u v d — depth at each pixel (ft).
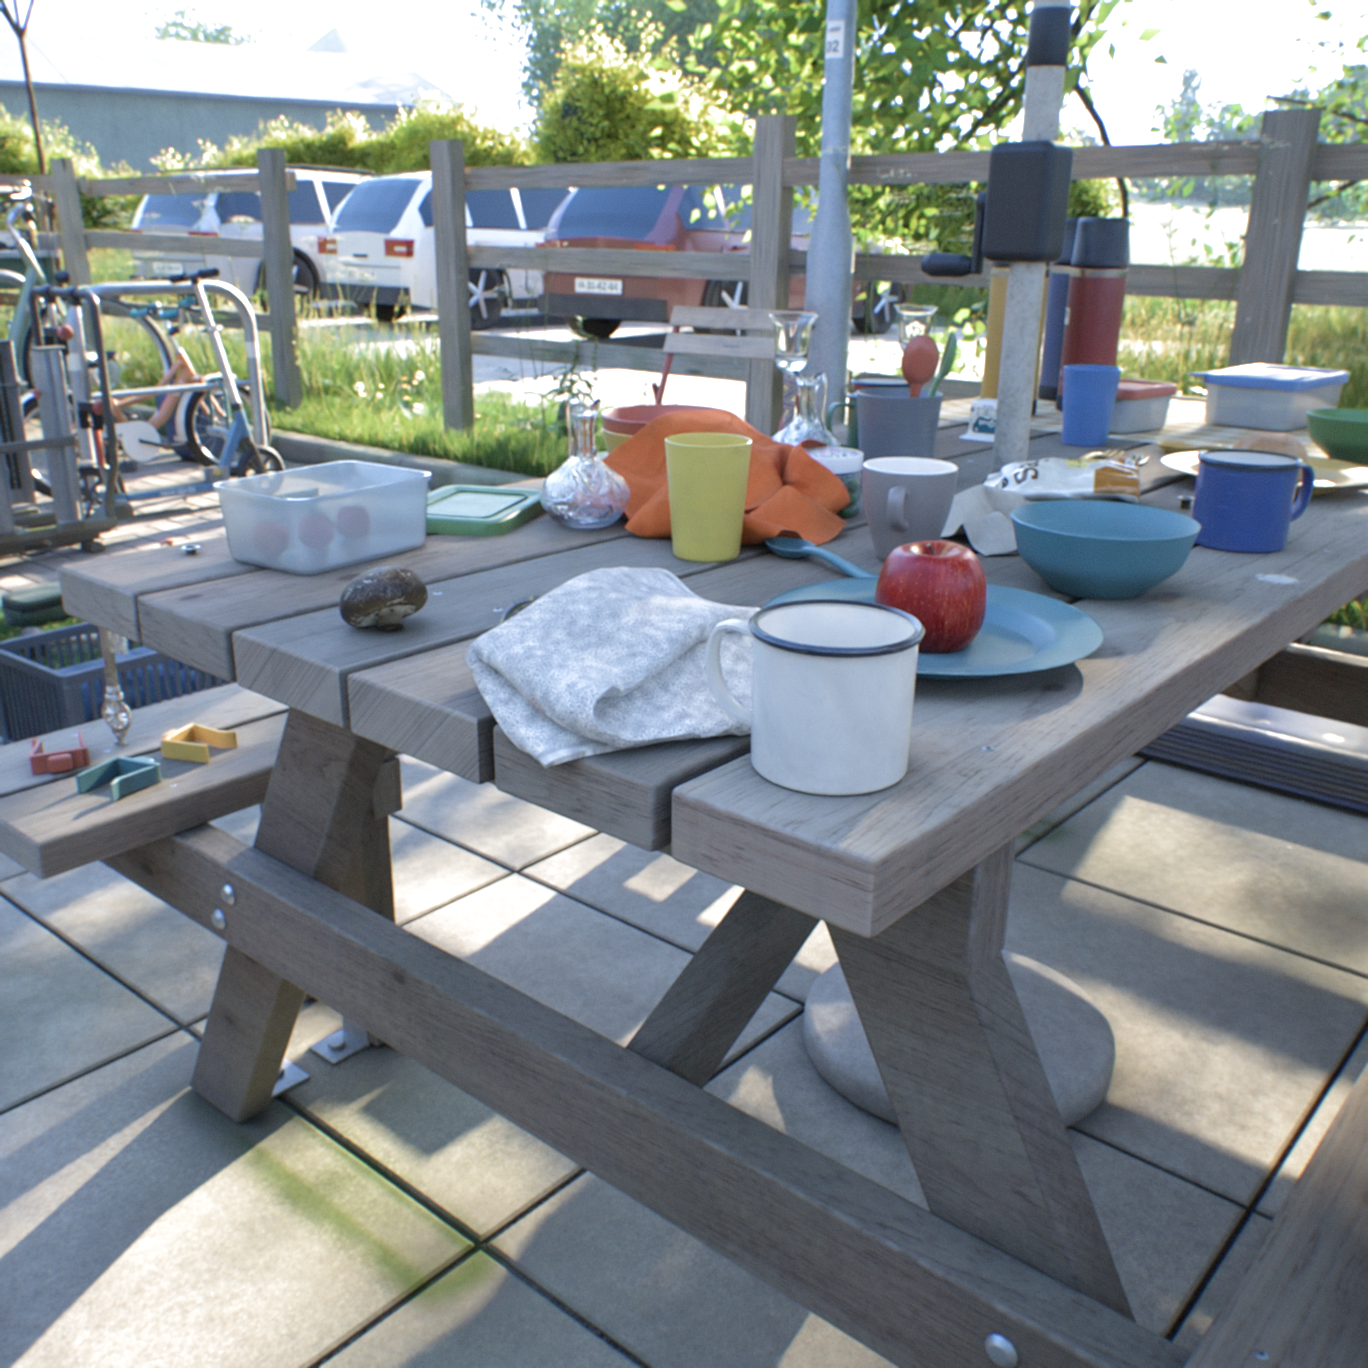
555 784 2.383
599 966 6.251
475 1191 4.788
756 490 4.234
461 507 4.157
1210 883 7.117
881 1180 4.871
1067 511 3.608
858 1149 5.033
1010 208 4.504
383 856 5.375
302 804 4.175
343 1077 5.416
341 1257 4.476
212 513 15.765
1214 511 3.850
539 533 3.983
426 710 2.580
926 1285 2.702
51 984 6.049
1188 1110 5.278
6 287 21.296
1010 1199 2.691
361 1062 5.514
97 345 13.100
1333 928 6.671
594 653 2.421
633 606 2.538
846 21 12.745
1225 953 6.427
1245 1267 2.514
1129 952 6.425
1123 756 2.663
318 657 2.829
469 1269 4.436
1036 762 2.333
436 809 7.896
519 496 4.335
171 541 12.525
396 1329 4.192
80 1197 4.737
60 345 13.538
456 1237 4.570
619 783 2.268
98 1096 5.282
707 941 3.641
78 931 6.502
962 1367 2.692
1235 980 6.197
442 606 3.215
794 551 3.665
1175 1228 4.654
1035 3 4.328
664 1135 3.146
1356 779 7.955
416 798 8.043
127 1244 4.522
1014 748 2.380
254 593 3.307
